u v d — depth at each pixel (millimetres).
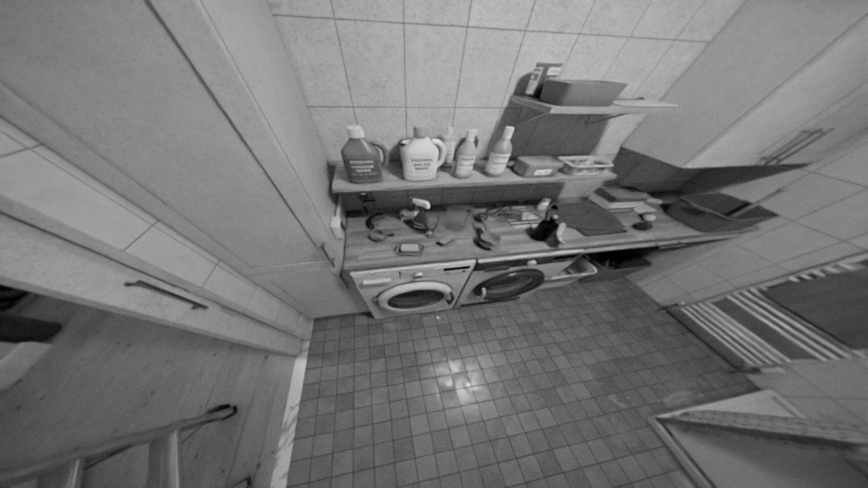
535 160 919
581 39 744
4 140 381
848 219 1013
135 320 1559
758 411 1237
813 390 1174
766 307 1221
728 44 771
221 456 1056
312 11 599
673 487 1026
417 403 1241
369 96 791
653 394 1312
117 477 994
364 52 687
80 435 1096
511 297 1666
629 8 695
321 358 1406
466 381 1333
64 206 440
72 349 1400
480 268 1111
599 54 790
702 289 1536
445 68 755
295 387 1281
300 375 1329
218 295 784
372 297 1229
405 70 742
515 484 1017
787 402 1256
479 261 1046
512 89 845
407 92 799
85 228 466
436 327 1591
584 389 1320
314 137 821
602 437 1154
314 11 600
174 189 551
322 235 781
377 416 1191
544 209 1307
